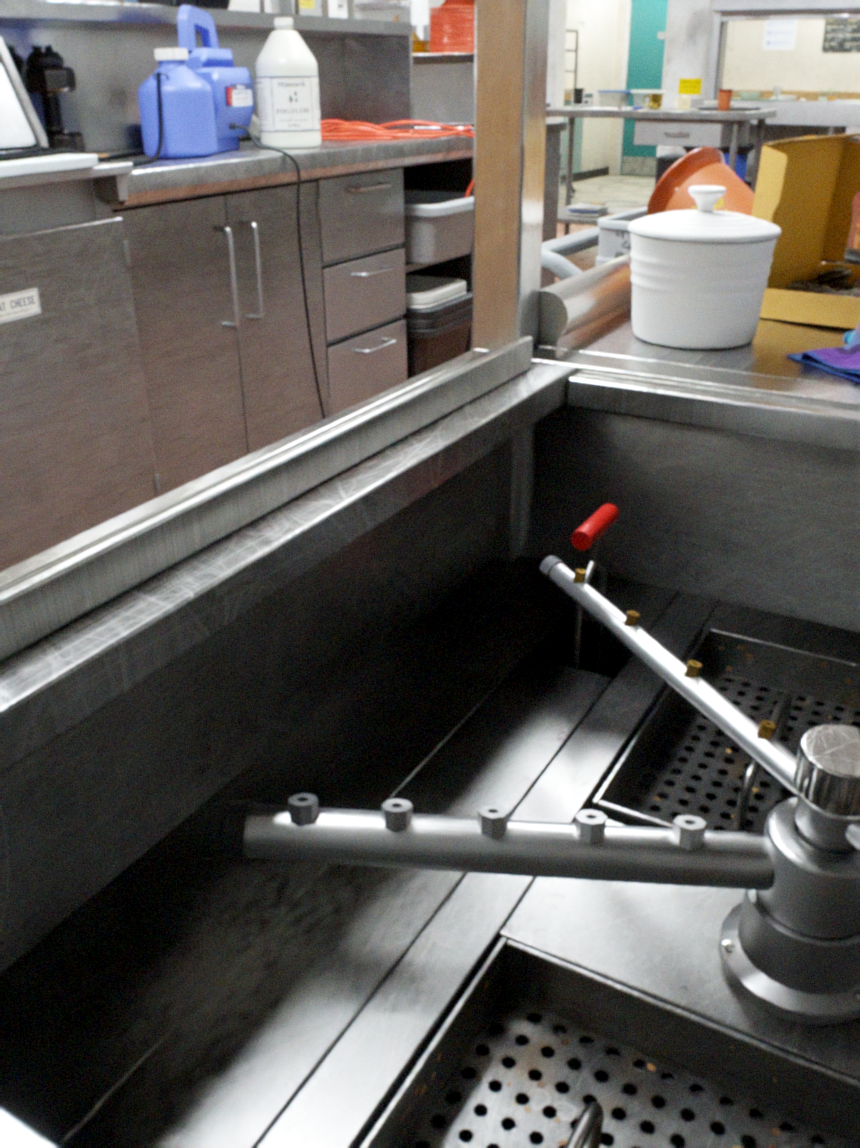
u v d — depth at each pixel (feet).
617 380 2.158
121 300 6.561
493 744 1.844
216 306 7.672
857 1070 1.221
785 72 30.733
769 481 2.166
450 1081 1.318
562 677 2.046
